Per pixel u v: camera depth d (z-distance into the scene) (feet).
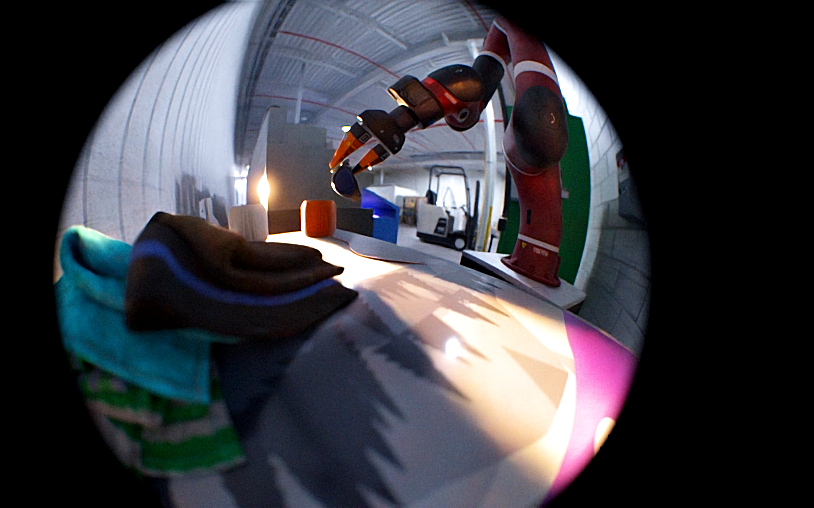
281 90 11.442
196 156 2.390
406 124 0.741
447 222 13.754
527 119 0.351
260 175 2.864
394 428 0.191
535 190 0.785
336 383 0.271
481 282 0.688
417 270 0.800
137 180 0.585
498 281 0.704
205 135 2.751
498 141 16.750
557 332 0.304
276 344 0.347
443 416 0.198
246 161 36.064
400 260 0.952
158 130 0.634
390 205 4.211
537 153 0.440
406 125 0.747
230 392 0.216
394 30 3.538
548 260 0.812
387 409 0.223
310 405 0.226
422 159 36.579
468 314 0.461
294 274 0.542
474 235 12.524
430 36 3.320
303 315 0.413
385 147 0.994
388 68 7.775
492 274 1.155
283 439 0.165
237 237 0.272
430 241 16.853
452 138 22.102
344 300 0.510
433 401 0.228
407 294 0.581
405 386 0.263
